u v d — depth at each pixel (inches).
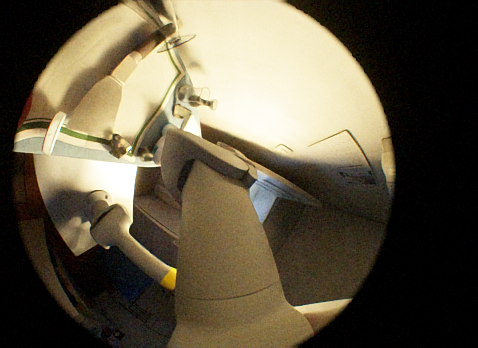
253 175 3.32
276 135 15.27
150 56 3.99
